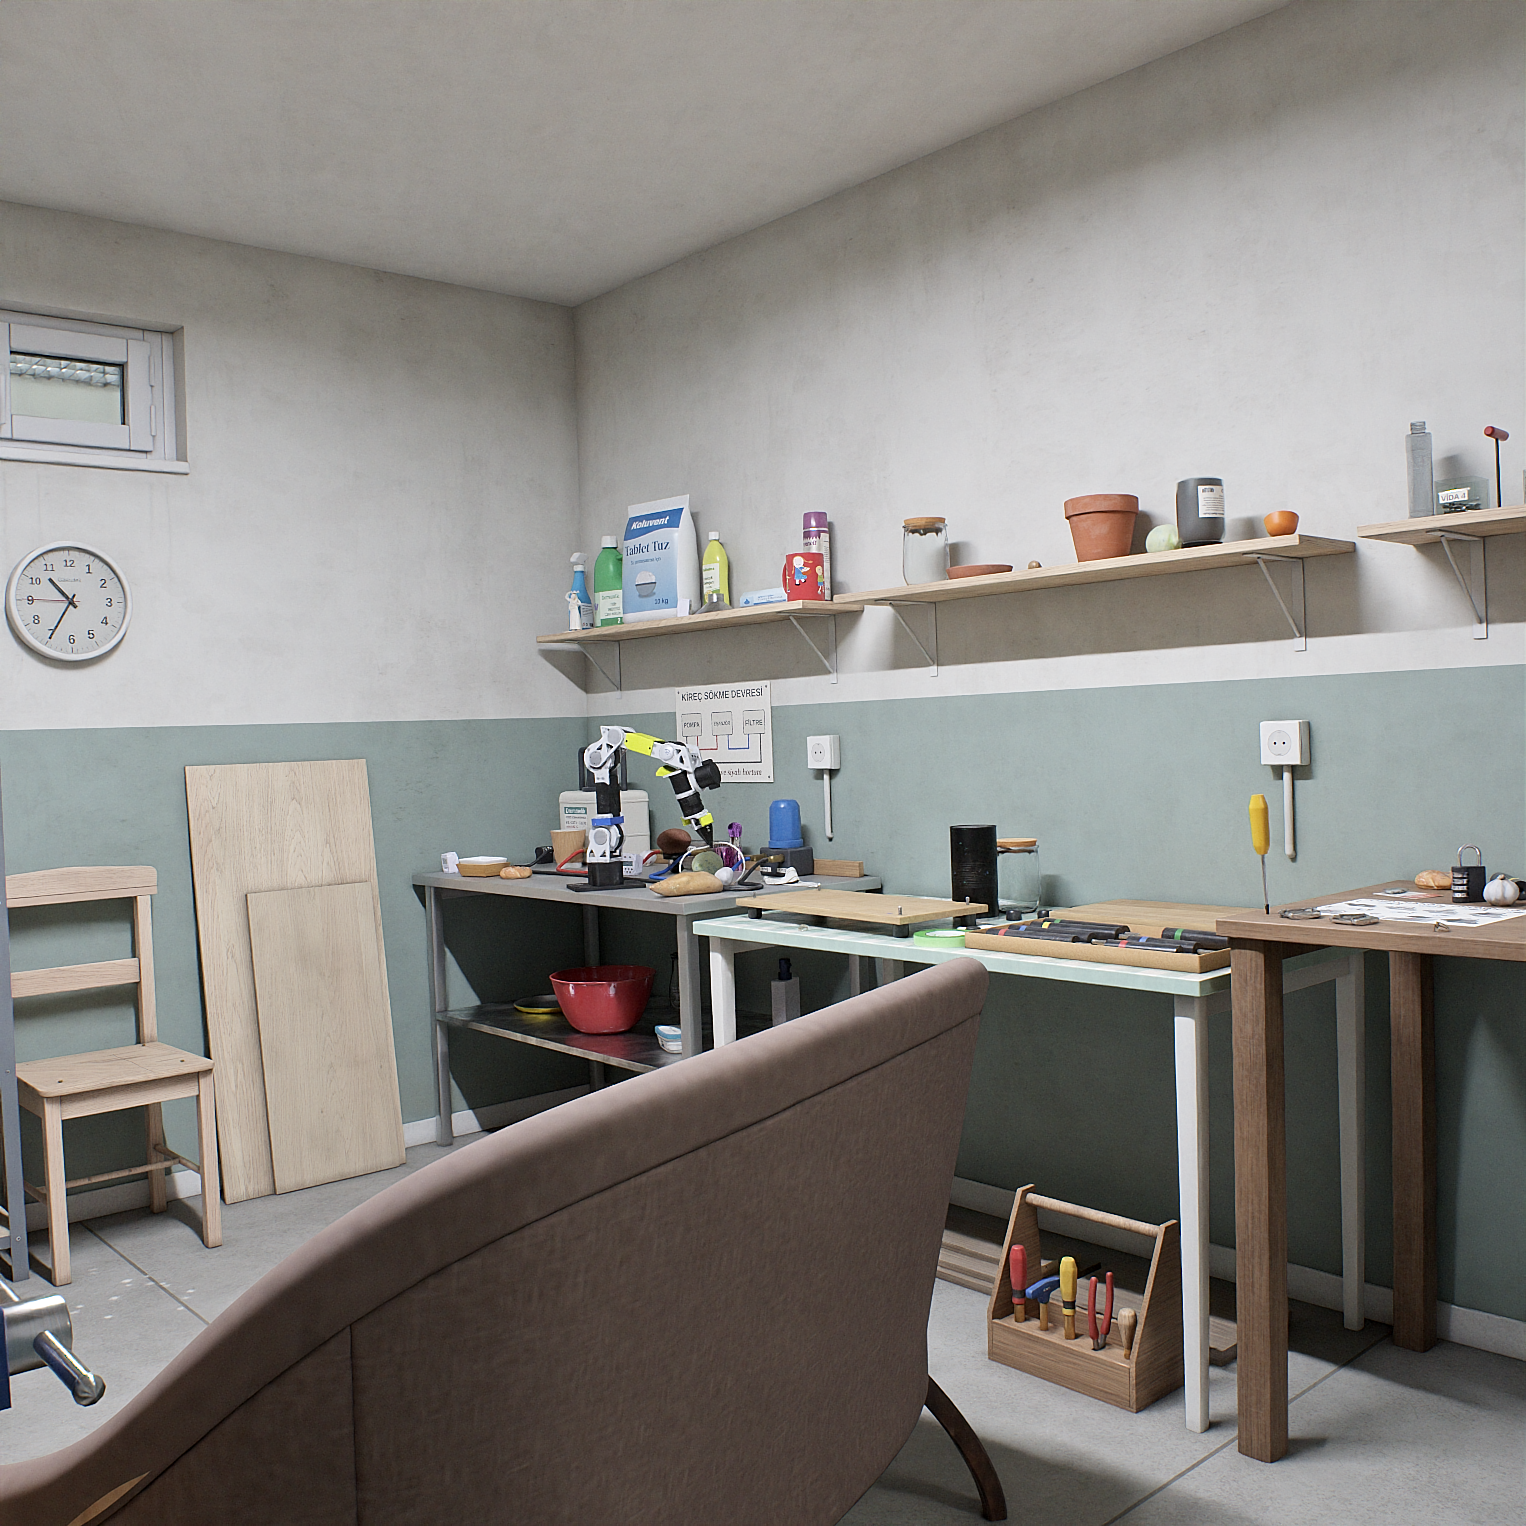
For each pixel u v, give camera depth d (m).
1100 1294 2.856
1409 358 2.626
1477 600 2.550
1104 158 3.105
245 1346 1.046
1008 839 3.212
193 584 3.821
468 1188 1.095
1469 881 2.310
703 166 3.512
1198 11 2.790
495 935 4.425
